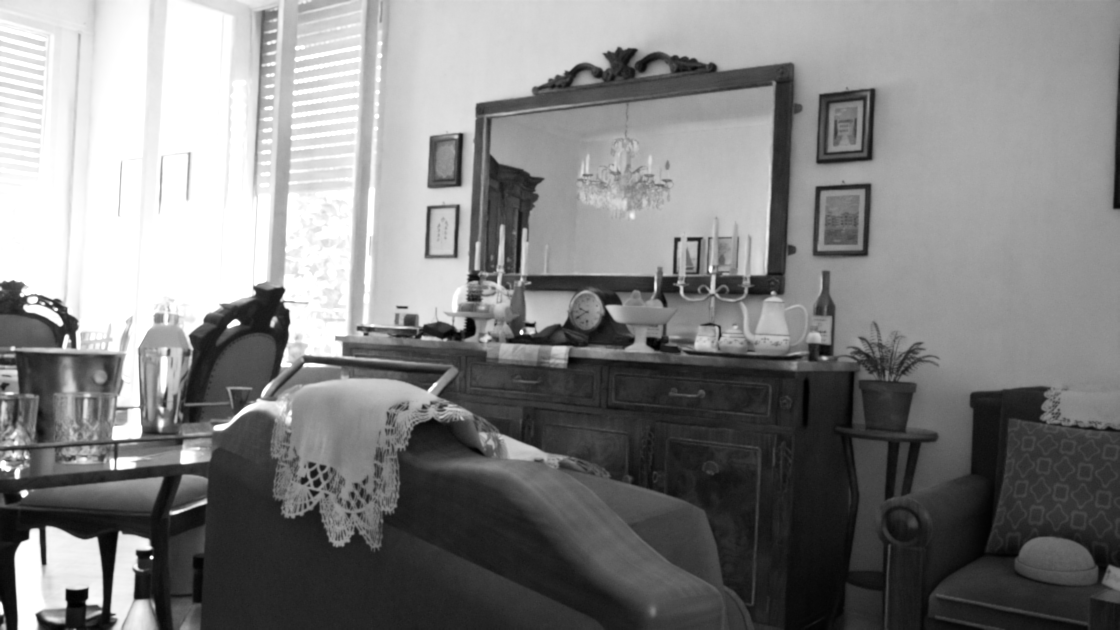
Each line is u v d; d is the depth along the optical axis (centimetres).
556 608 52.7
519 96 432.2
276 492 87.4
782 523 300.2
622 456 334.3
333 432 79.6
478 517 60.6
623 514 62.5
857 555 336.9
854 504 313.7
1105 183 297.0
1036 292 307.0
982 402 305.5
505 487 58.5
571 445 346.9
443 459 66.6
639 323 339.6
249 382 283.9
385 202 479.1
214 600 103.9
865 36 342.1
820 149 348.2
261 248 571.6
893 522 251.1
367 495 74.7
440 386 175.3
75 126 635.5
